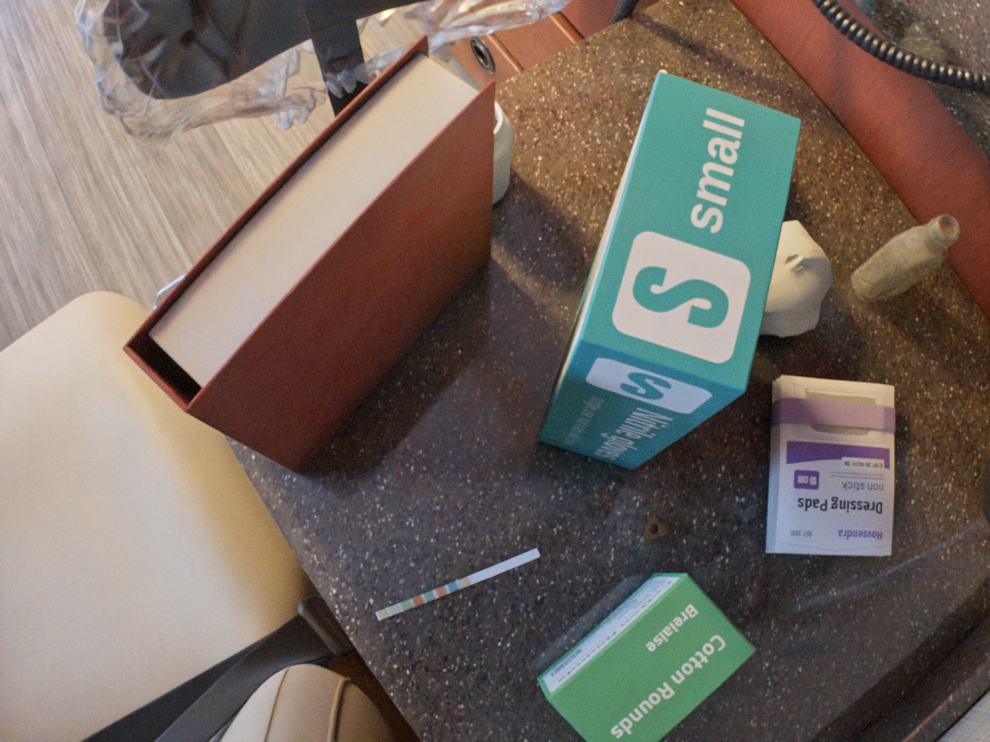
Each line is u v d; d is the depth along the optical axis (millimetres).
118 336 806
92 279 1324
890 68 515
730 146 324
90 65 1432
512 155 584
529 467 531
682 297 308
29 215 1353
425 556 516
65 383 791
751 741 489
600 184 580
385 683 496
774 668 501
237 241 342
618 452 488
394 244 394
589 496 527
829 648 504
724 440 538
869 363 553
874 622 509
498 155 509
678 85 330
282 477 526
